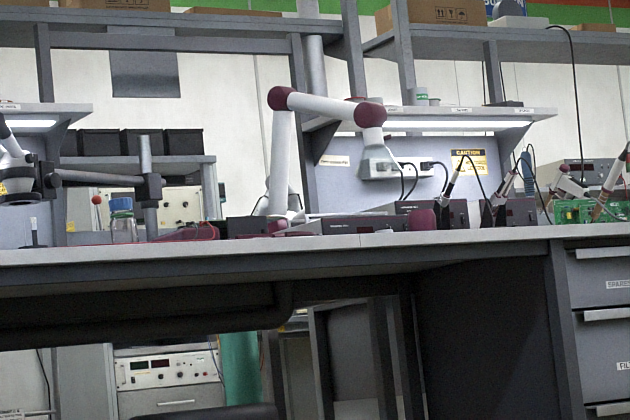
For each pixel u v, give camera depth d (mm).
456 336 3915
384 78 7722
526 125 4262
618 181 7995
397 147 4193
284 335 7071
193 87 7131
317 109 3764
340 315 4776
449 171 4274
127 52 3928
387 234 3227
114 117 6891
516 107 4113
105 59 6914
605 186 3889
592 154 8384
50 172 3397
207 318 3709
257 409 3060
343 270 3763
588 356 3556
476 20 4617
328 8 7608
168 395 6066
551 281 3500
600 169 7942
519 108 4118
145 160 3707
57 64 6785
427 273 4020
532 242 3484
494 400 3783
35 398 6481
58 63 6789
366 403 7350
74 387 6185
